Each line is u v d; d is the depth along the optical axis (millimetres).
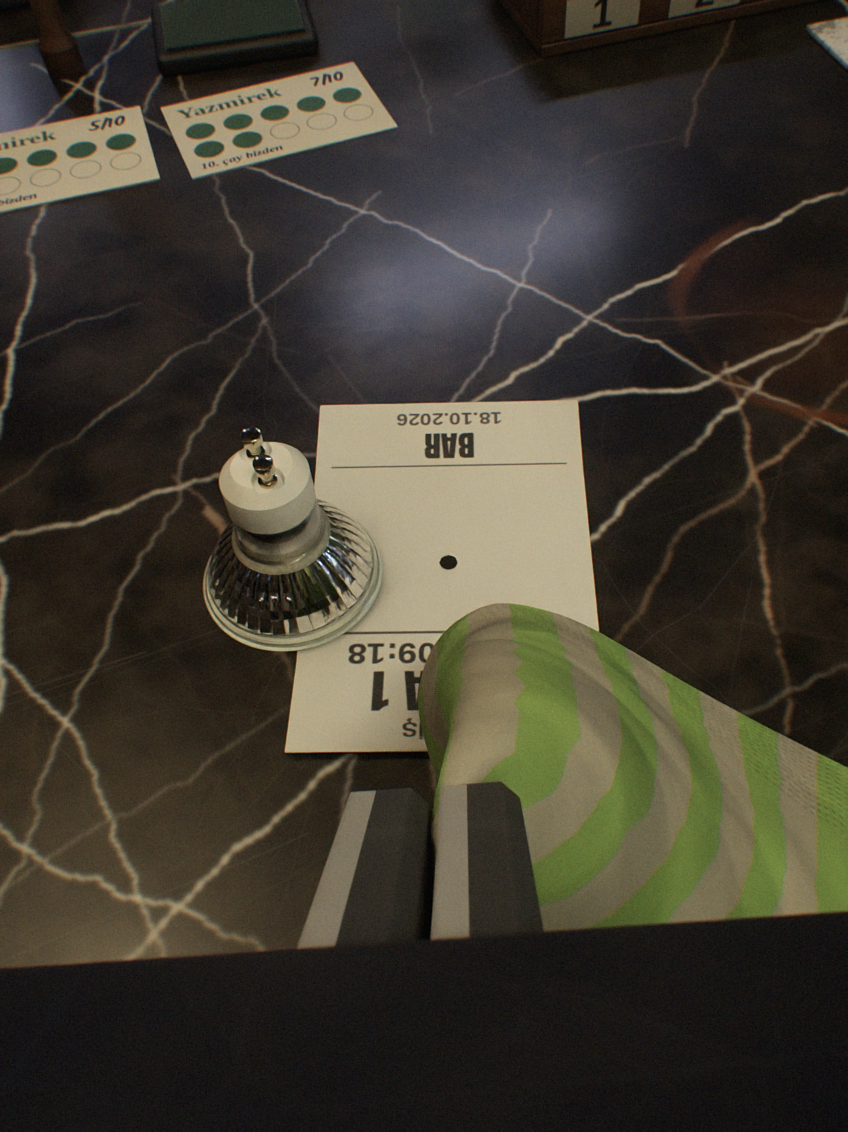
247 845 250
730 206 389
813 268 366
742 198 392
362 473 318
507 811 112
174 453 326
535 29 452
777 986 53
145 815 256
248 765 262
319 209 398
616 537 300
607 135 419
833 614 282
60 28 447
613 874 150
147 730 269
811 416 324
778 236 378
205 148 423
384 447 322
